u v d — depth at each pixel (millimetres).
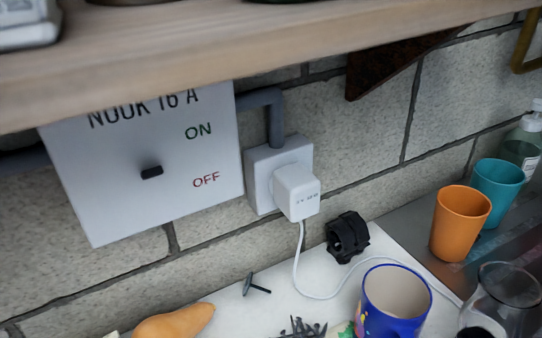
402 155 631
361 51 440
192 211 383
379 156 602
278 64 191
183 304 554
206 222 495
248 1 228
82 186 313
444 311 525
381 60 416
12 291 409
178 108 320
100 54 157
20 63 151
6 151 336
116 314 500
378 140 581
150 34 178
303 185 425
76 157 299
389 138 591
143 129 314
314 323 519
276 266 604
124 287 483
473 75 615
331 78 474
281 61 191
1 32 157
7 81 139
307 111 482
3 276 395
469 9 238
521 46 572
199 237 502
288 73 439
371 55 427
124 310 503
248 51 179
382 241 638
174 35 175
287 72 438
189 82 173
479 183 609
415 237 642
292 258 616
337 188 591
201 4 227
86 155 302
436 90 588
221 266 552
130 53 156
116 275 467
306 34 190
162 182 349
